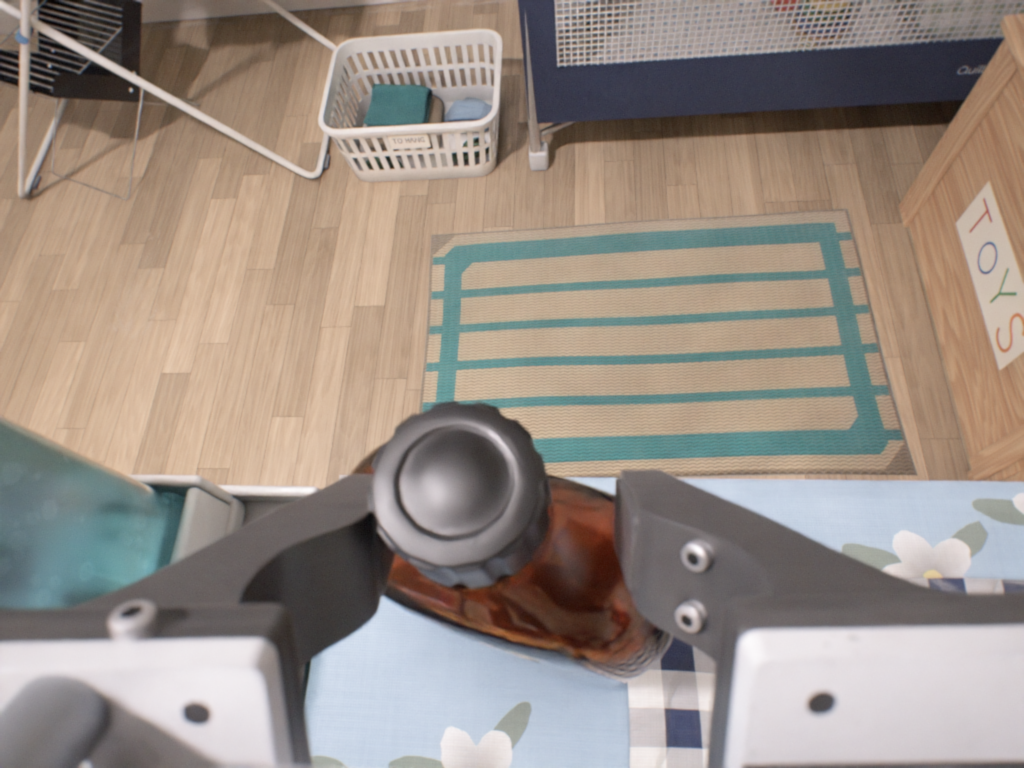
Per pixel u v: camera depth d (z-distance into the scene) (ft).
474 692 0.976
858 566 0.318
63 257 5.409
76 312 5.154
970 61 4.182
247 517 1.229
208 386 4.733
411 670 0.998
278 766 0.167
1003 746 0.219
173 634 0.225
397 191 5.292
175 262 5.250
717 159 5.056
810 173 4.903
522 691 0.969
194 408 4.670
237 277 5.115
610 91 4.514
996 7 4.230
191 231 5.367
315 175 5.347
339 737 0.971
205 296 5.074
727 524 0.367
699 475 4.053
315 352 4.748
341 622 0.388
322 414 4.533
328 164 5.473
